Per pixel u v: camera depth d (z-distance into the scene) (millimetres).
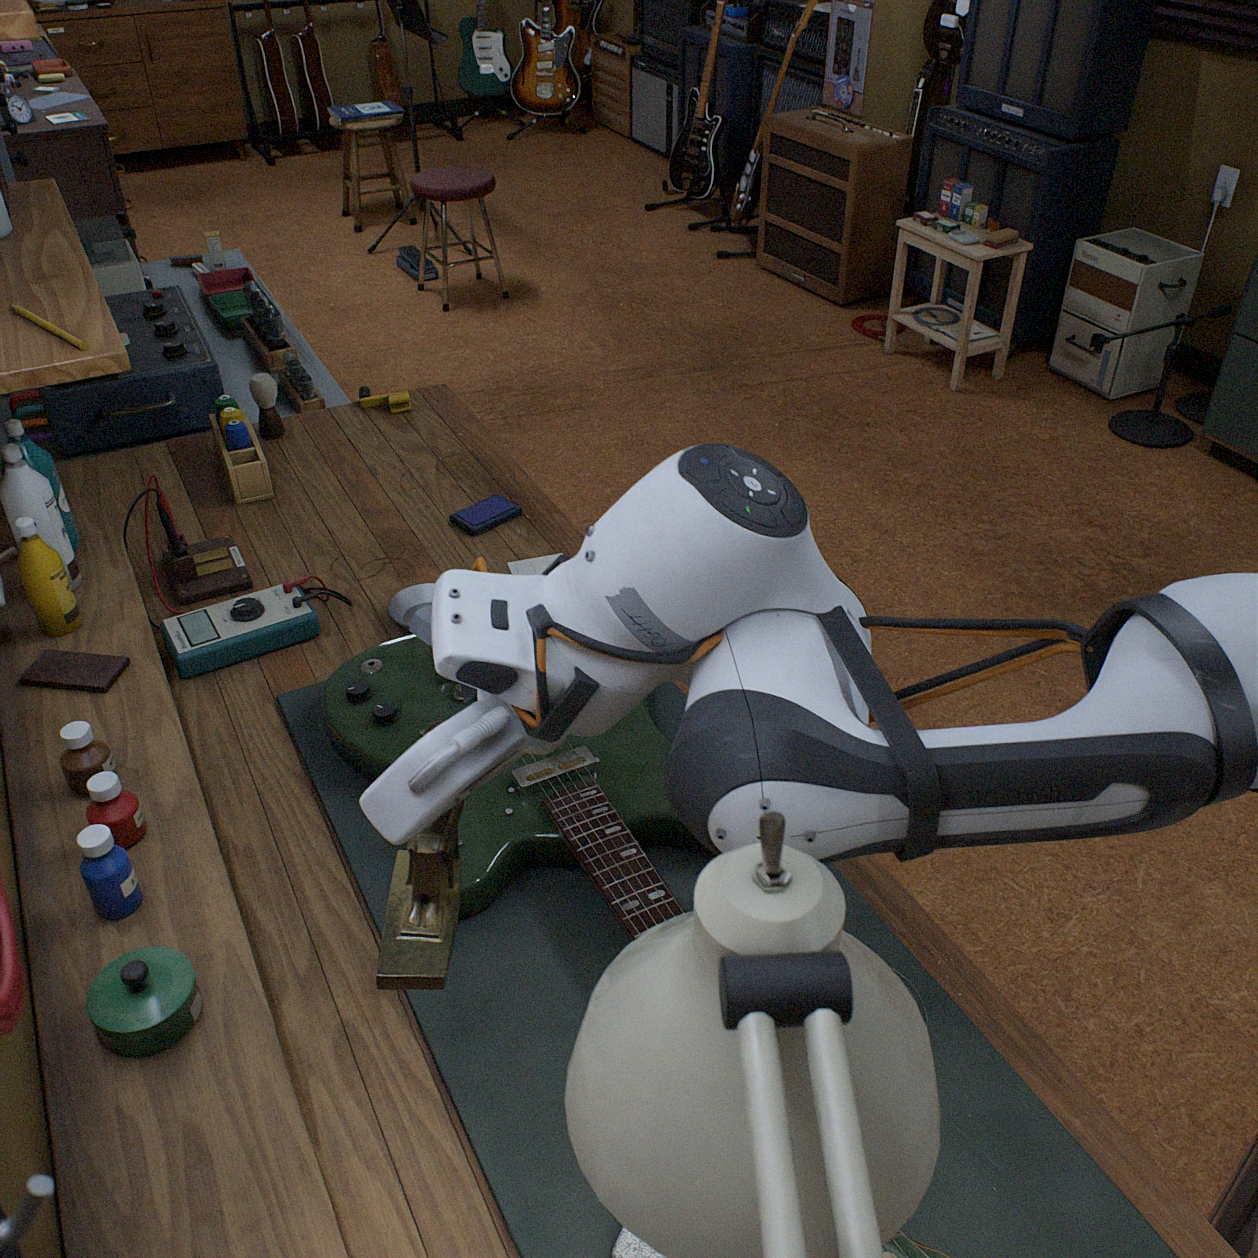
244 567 1488
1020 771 543
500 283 4665
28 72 4316
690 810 570
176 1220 706
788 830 554
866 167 4285
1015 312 4026
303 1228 702
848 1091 370
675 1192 425
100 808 929
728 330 4425
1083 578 3078
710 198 5425
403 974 737
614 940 1023
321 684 1308
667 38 6022
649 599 591
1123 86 3684
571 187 5911
